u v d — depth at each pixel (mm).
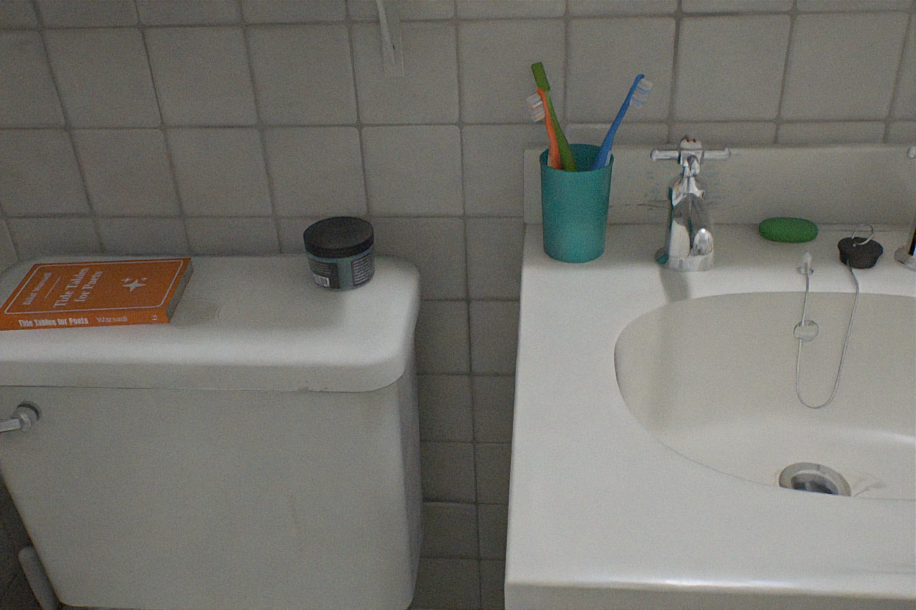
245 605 1055
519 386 727
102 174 1009
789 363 874
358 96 936
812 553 565
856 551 565
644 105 915
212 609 1064
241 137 971
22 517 1012
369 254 934
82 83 954
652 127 927
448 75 916
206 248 1048
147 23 915
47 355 868
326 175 986
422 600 1334
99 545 1019
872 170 909
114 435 924
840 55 873
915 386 856
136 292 923
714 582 549
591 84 909
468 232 1008
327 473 928
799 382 880
